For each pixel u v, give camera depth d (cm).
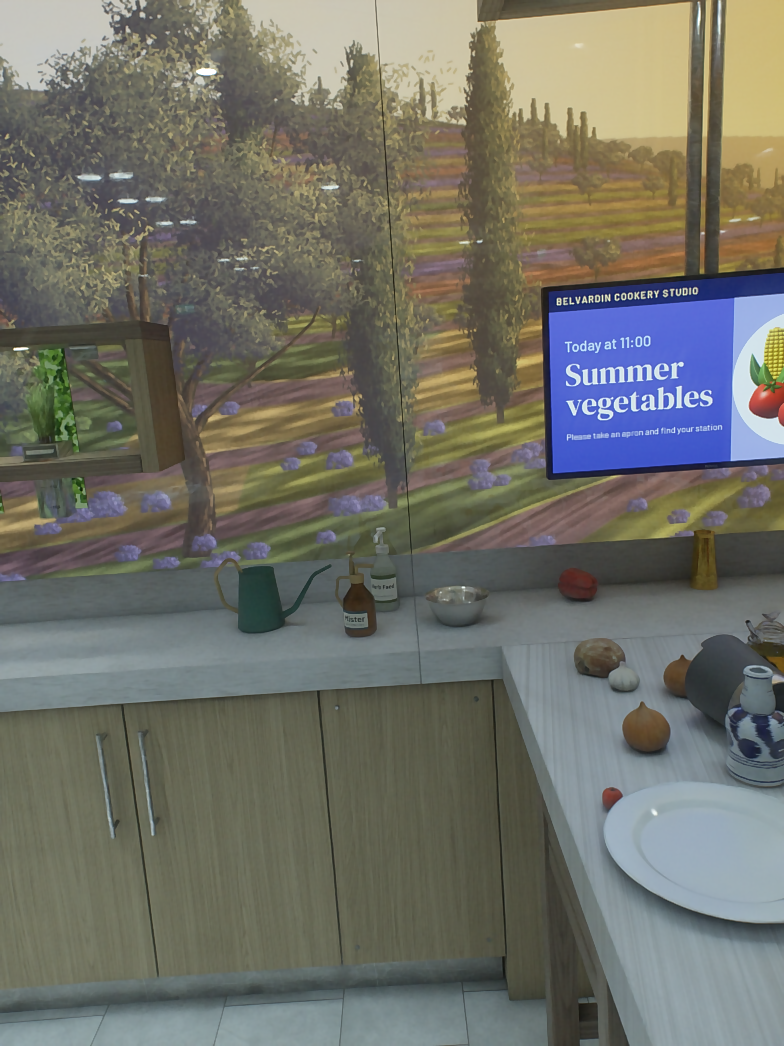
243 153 193.8
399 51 189.2
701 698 129.6
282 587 215.3
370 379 204.4
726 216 196.2
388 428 206.9
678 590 204.8
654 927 87.9
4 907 189.5
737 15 187.5
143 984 201.1
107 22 188.5
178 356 203.5
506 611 197.4
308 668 175.9
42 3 187.8
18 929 190.7
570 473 181.8
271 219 196.8
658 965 82.7
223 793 183.5
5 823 185.2
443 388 204.8
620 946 85.5
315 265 198.9
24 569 215.0
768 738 111.3
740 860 96.8
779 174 194.3
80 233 197.7
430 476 209.4
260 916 189.8
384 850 186.2
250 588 193.3
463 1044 183.0
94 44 189.4
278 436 207.5
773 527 211.6
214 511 211.6
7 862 187.2
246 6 187.6
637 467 181.4
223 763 182.0
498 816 184.5
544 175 194.4
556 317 174.8
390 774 182.4
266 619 194.3
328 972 200.2
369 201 195.8
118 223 197.2
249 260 198.7
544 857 146.7
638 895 93.0
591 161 193.8
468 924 190.0
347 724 180.0
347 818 184.7
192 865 187.2
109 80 190.9
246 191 195.5
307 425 206.9
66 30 188.9
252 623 194.0
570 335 175.6
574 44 188.8
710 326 175.1
